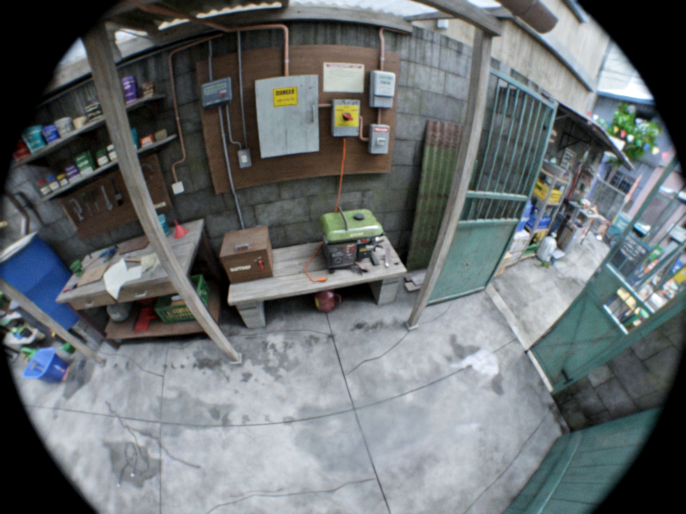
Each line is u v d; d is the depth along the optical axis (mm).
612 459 324
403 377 1449
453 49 955
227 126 1056
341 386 1405
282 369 1478
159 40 504
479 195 1197
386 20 766
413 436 1115
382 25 794
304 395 1343
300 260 1711
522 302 1916
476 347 1588
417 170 1656
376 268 1662
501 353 1515
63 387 816
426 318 1831
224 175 1263
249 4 566
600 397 670
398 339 1688
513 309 1856
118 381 1089
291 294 1495
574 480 407
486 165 1694
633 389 469
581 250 2791
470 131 751
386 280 1738
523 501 542
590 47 829
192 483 718
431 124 1391
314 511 730
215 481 776
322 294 1763
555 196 1782
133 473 612
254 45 769
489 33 413
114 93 301
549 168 1637
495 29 379
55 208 754
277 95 944
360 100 1164
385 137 1324
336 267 1663
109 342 1206
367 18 748
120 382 1090
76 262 904
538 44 921
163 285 1048
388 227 1981
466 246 1510
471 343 1621
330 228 1451
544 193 1797
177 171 1140
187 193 1271
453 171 1659
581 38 780
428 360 1540
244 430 1100
